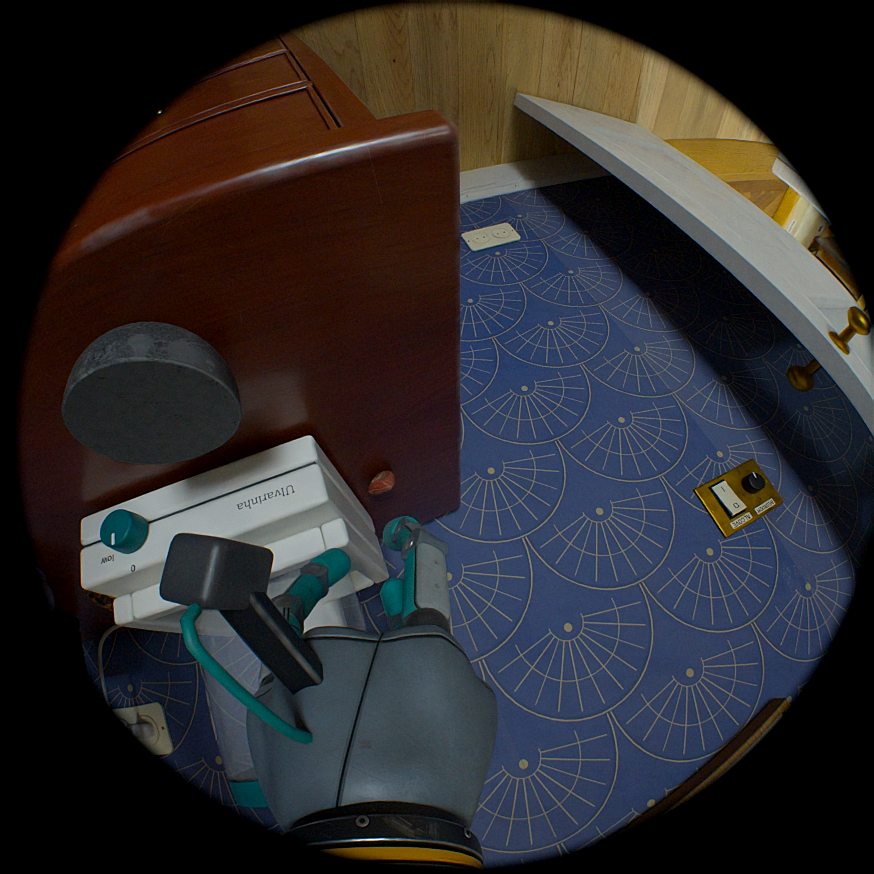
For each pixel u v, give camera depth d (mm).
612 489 621
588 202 1043
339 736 96
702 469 632
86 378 133
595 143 775
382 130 144
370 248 179
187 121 233
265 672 143
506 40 823
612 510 604
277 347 206
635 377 731
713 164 1390
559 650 508
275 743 101
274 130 205
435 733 105
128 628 495
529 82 941
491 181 1077
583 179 1111
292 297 185
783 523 578
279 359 214
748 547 563
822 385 714
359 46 739
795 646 482
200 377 158
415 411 313
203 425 183
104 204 180
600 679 487
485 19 759
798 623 498
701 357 753
